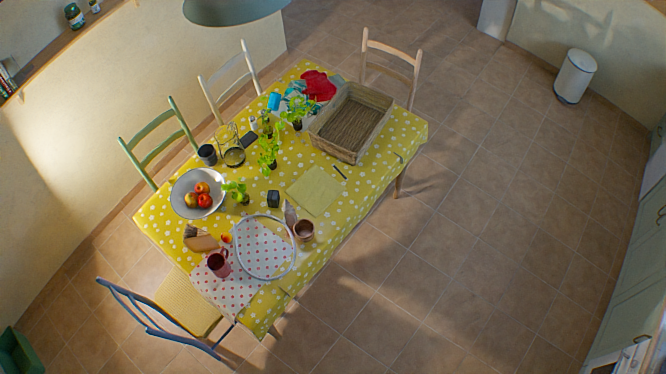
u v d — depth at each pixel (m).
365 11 3.715
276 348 2.213
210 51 2.639
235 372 2.143
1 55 1.362
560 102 3.067
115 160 2.442
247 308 1.593
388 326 2.253
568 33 2.836
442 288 2.349
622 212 2.514
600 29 2.567
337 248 2.513
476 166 2.769
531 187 2.664
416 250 2.481
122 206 2.703
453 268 2.408
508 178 2.709
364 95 2.134
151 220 1.812
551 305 2.233
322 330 2.260
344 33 3.541
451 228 2.543
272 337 2.247
